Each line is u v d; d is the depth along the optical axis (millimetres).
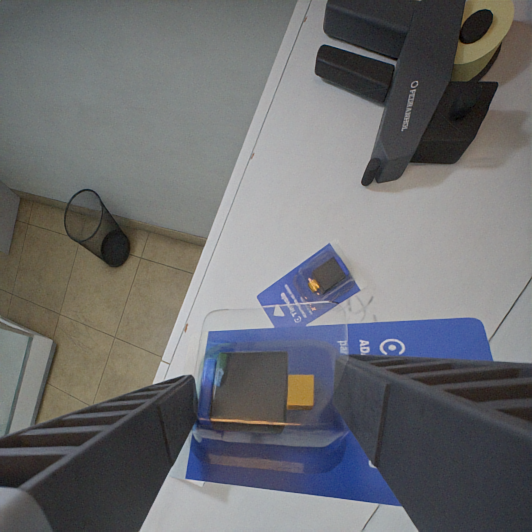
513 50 276
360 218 335
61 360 1648
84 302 1548
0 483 54
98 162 997
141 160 892
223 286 401
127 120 757
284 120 354
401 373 63
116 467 52
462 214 301
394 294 330
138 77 626
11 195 1596
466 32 266
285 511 400
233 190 386
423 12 273
